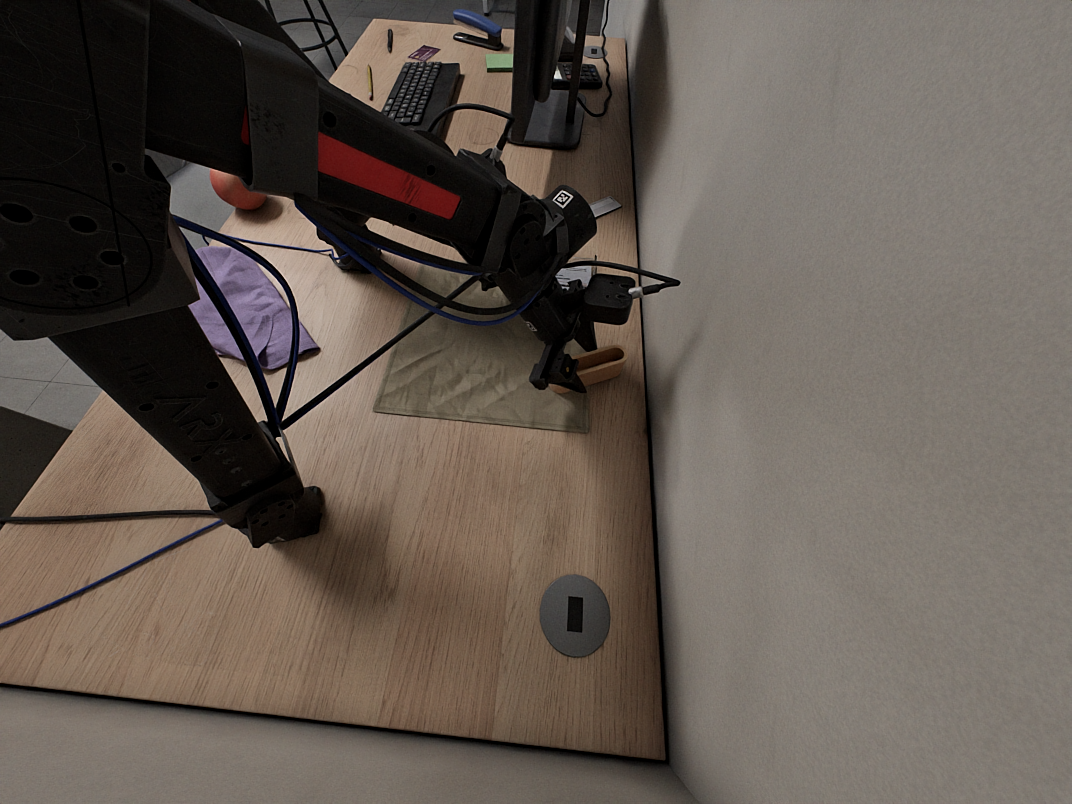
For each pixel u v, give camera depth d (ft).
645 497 1.467
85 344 0.534
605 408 1.646
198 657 1.187
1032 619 0.364
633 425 1.611
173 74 0.417
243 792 0.782
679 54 1.735
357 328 1.812
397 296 1.915
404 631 1.235
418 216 0.760
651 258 1.874
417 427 1.578
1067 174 0.370
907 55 0.559
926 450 0.477
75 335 0.519
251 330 1.769
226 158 0.497
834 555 0.601
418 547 1.357
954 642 0.426
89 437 1.517
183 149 0.464
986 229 0.434
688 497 1.169
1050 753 0.343
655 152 2.001
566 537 1.388
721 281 1.089
